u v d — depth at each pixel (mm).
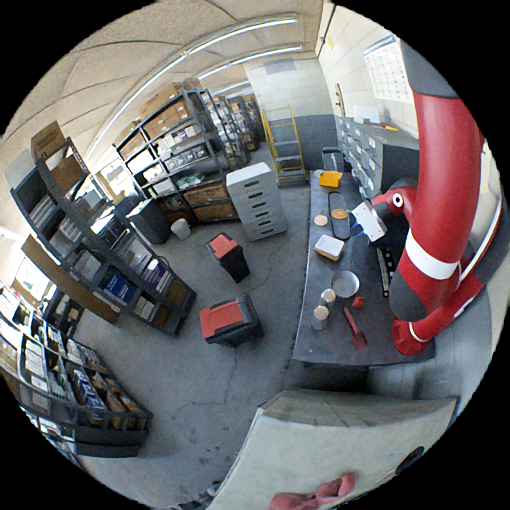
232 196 1752
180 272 2355
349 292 558
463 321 132
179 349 1554
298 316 1423
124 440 597
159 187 2581
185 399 1153
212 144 1934
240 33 560
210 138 1917
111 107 1148
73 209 746
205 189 2346
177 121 1526
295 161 3156
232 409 1015
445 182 64
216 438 824
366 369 795
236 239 2410
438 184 76
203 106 1505
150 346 1667
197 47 669
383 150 326
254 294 1736
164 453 675
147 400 1178
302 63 1362
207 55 985
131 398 1202
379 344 389
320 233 801
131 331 1906
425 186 99
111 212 3499
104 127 1551
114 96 921
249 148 5464
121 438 585
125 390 1285
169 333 1567
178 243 2887
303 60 1297
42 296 3075
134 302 1225
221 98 3182
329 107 1950
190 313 1829
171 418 1011
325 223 822
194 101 1475
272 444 187
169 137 1738
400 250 559
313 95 1869
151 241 3184
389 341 376
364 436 122
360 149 549
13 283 1609
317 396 606
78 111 622
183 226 2759
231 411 1003
